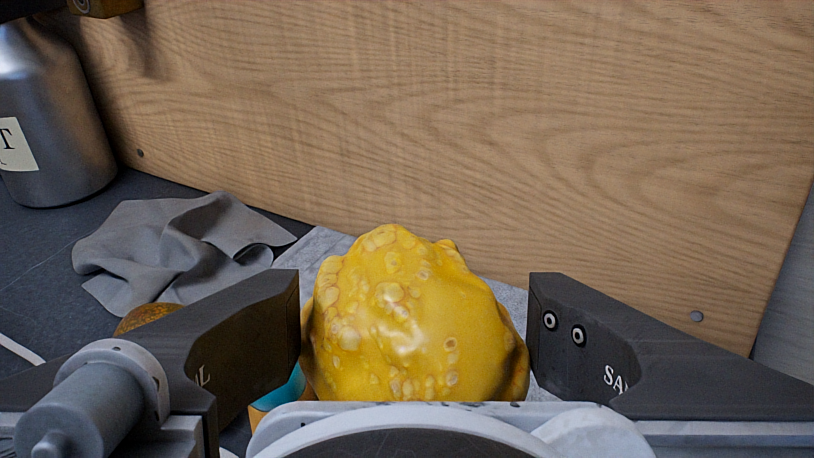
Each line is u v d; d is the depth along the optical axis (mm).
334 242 569
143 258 566
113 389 85
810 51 313
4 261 574
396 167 502
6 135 597
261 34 502
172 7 540
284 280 161
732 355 118
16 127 594
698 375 110
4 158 614
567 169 422
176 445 91
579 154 411
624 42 359
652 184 396
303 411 75
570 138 409
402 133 480
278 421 74
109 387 84
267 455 68
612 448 71
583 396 143
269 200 613
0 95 575
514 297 493
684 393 103
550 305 151
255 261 553
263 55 513
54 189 637
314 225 598
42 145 611
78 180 647
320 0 454
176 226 555
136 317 384
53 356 466
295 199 591
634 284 443
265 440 75
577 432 70
